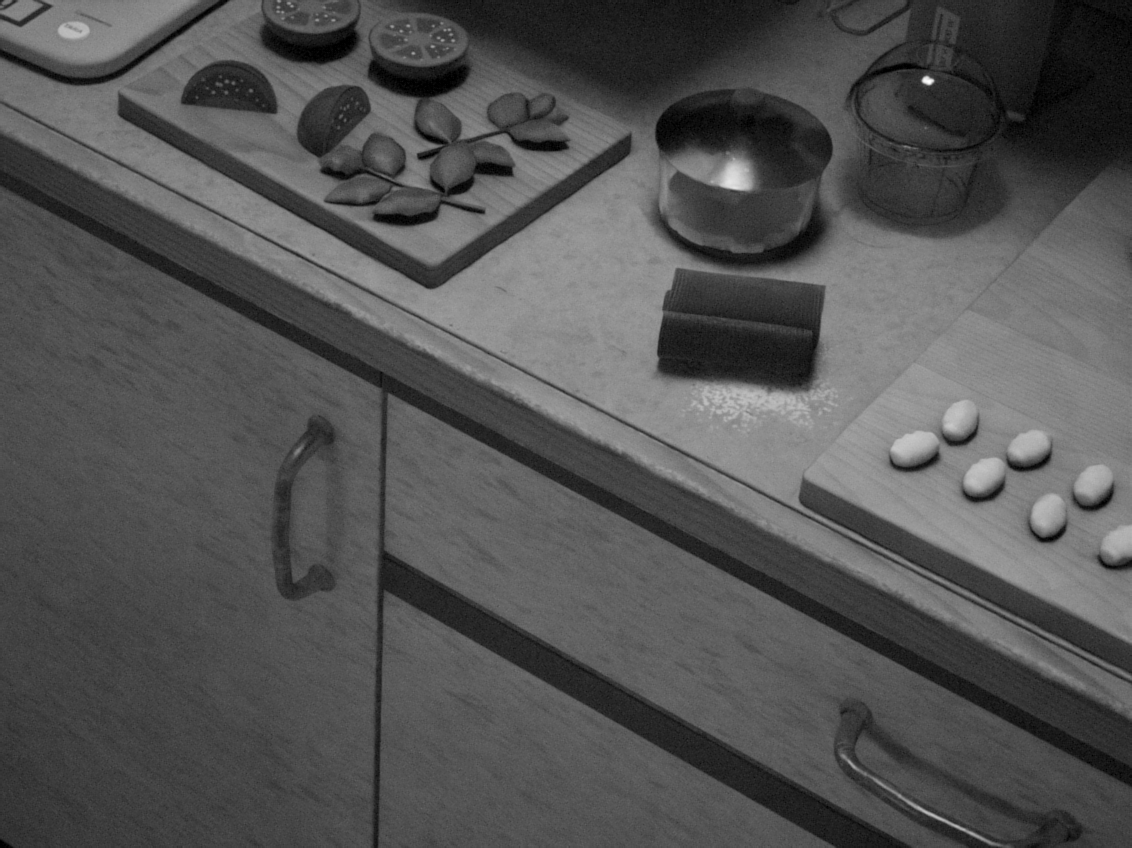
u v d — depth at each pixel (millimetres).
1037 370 1379
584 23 1656
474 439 1438
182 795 1868
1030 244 1469
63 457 1718
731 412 1365
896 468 1310
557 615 1478
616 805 1543
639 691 1469
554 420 1356
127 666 1816
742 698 1416
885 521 1282
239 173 1491
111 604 1783
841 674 1355
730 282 1371
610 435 1344
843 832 1422
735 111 1464
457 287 1433
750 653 1391
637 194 1514
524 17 1657
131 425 1645
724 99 1475
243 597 1673
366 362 1428
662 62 1627
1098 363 1388
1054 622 1247
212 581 1686
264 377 1529
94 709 1881
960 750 1330
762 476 1328
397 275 1438
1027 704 1253
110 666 1831
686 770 1482
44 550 1800
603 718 1504
